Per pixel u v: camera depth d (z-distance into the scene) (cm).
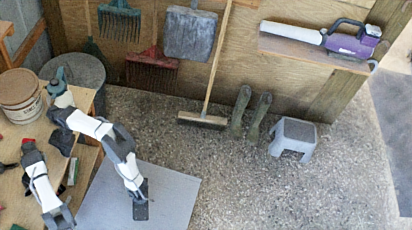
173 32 218.2
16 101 135.1
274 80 252.6
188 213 138.7
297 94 261.4
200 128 267.0
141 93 281.8
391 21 194.3
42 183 103.9
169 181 147.1
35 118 151.6
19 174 134.2
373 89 324.4
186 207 140.3
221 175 242.4
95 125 109.7
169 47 227.9
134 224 132.6
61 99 140.7
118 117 263.4
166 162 243.7
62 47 254.2
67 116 114.9
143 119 265.5
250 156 256.0
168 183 146.4
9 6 187.9
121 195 139.9
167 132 260.7
